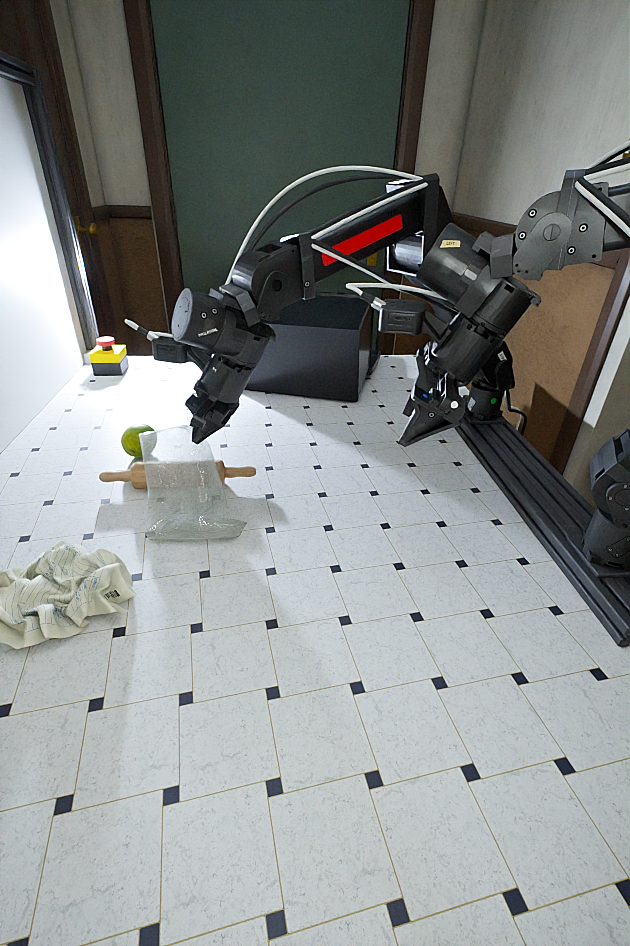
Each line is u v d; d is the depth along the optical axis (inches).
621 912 12.87
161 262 78.34
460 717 17.26
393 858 13.70
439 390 20.32
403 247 26.39
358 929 12.43
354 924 12.51
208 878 13.24
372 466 31.97
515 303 18.50
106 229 73.67
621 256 40.06
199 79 66.98
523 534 26.18
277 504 28.08
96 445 33.63
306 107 69.50
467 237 18.56
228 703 17.53
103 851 13.72
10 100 35.20
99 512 27.09
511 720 17.22
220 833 14.12
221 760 15.84
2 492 28.57
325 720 17.06
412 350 90.20
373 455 33.23
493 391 33.92
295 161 72.88
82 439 34.33
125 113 68.33
